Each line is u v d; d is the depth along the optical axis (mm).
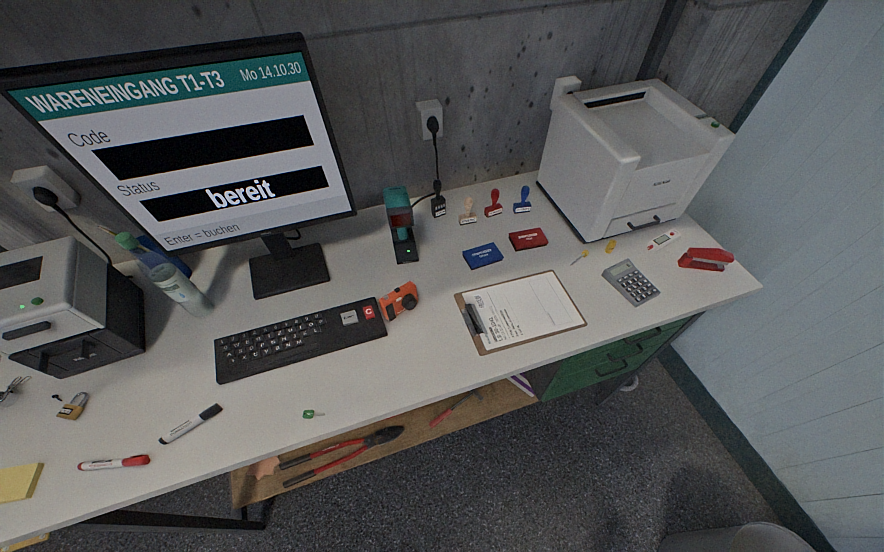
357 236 930
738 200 1218
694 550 1165
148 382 713
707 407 1625
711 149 780
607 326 797
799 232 1078
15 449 643
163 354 745
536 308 814
